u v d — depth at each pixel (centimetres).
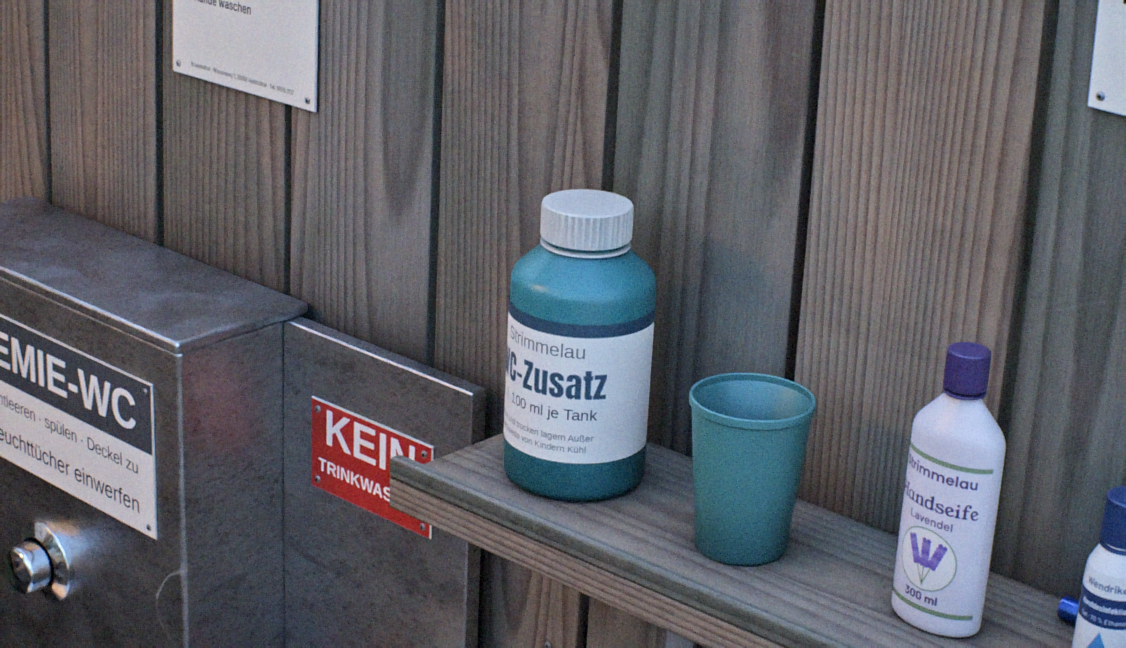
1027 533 130.3
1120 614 116.0
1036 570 130.4
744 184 138.8
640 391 138.4
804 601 127.8
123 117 180.7
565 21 145.4
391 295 163.3
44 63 187.0
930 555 122.8
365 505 166.0
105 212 185.5
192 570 167.4
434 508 139.5
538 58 147.9
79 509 174.7
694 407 129.7
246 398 167.0
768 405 134.3
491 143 152.7
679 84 140.4
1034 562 130.4
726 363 143.2
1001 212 126.2
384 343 165.1
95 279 171.4
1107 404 124.4
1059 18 120.6
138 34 176.7
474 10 150.8
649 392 140.5
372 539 166.8
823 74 132.5
